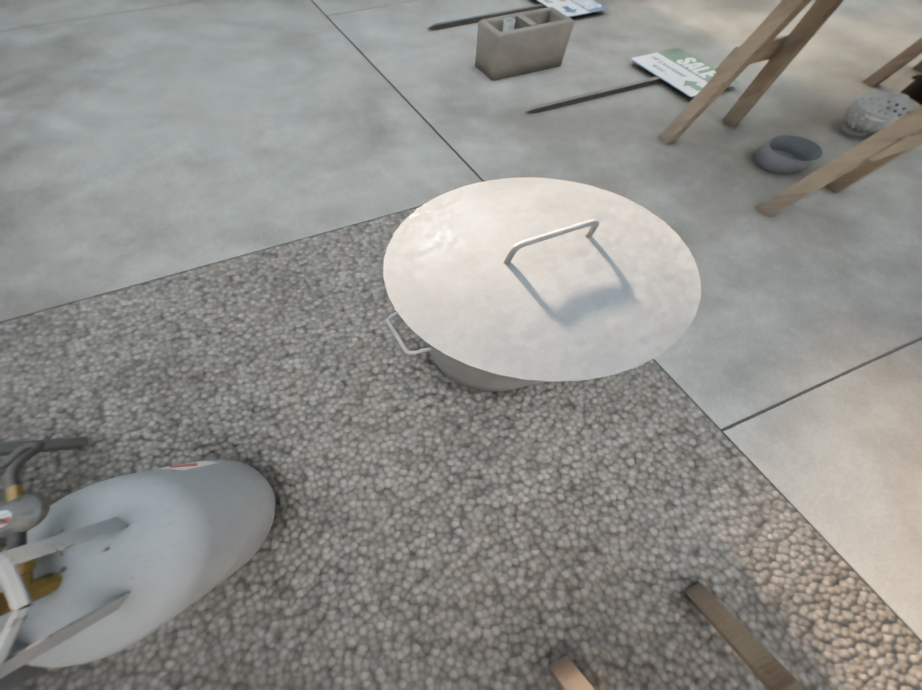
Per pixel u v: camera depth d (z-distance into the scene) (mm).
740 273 1024
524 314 353
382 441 803
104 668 623
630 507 743
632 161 1247
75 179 1194
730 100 1420
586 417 830
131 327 936
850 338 928
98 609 383
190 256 1045
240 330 933
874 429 819
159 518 468
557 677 592
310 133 1313
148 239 1074
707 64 1493
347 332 931
